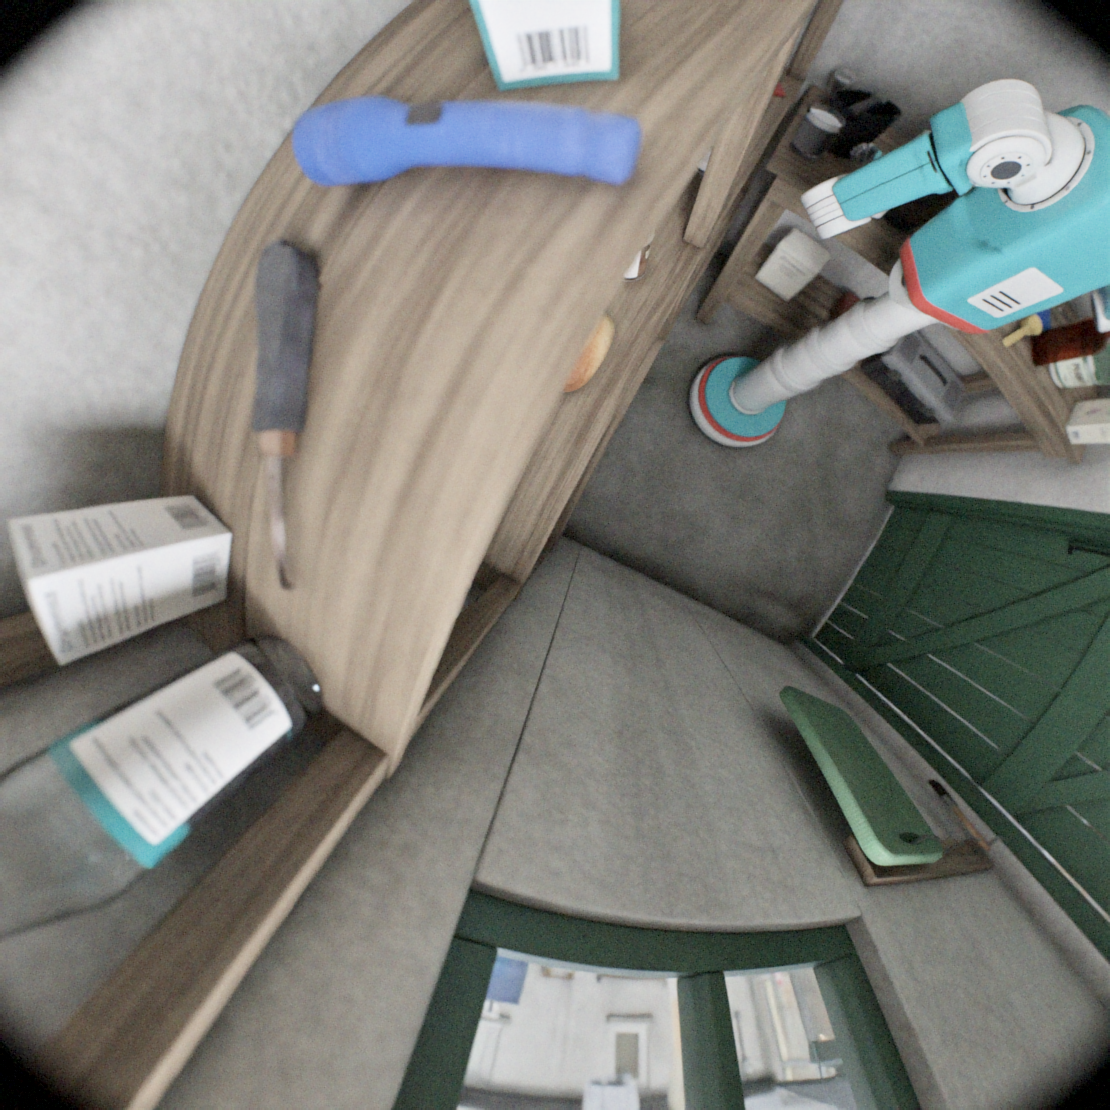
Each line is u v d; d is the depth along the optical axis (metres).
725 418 1.050
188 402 0.134
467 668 0.376
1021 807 0.244
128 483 0.135
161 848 0.051
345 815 0.130
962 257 0.140
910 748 0.596
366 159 0.067
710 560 1.343
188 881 0.065
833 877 0.217
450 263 0.103
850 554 1.246
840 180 0.166
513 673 0.408
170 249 0.078
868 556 1.203
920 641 0.773
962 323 0.217
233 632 0.178
